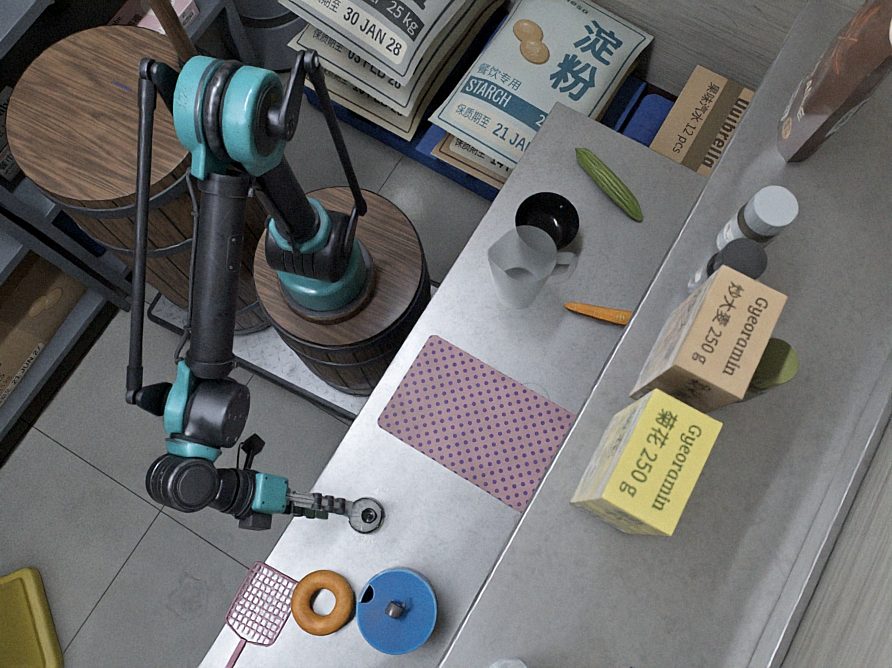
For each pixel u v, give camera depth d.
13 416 1.964
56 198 1.209
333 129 0.949
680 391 0.618
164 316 2.031
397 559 1.198
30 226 2.109
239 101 0.757
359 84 2.014
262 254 1.458
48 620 1.949
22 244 1.663
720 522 0.679
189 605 1.982
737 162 0.778
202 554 2.017
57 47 1.263
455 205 2.293
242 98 0.757
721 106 1.882
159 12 1.107
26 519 2.045
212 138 0.777
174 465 0.888
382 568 1.194
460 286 1.324
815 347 0.724
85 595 1.990
